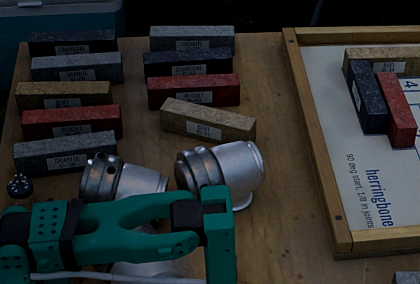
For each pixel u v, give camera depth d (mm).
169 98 1027
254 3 2876
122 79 1094
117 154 965
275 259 902
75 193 933
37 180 940
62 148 931
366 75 1103
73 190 936
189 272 870
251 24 2769
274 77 1157
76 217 584
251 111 1092
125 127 1033
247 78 1147
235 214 945
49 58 1058
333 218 916
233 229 602
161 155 1003
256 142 1046
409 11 2952
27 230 575
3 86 2317
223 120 1009
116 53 1086
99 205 608
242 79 1143
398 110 1054
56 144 935
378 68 1155
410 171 1026
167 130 1033
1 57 2240
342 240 892
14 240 566
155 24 2677
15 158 909
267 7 2838
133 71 1124
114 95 1079
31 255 575
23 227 576
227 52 1121
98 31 1120
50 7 2161
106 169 860
